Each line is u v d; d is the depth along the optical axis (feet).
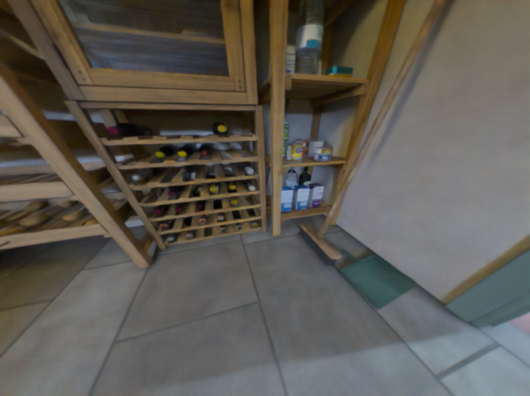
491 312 1.575
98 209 1.824
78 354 1.543
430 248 1.959
